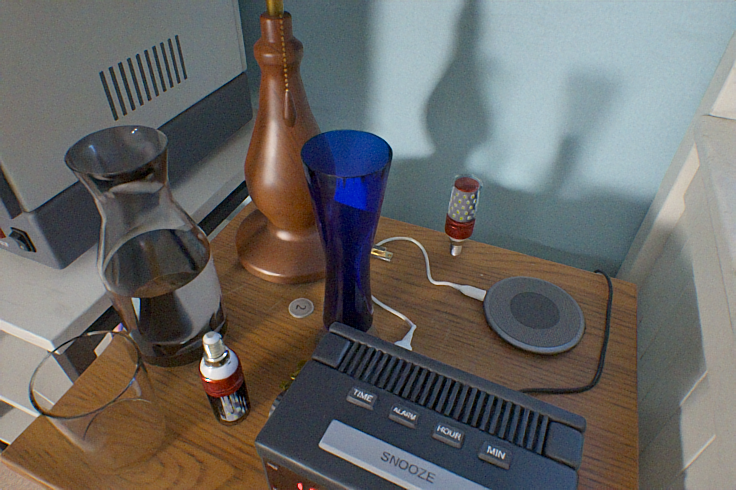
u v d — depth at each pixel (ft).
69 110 1.433
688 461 1.306
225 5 1.949
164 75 1.746
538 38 1.981
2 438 2.804
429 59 2.203
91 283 1.592
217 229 3.078
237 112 2.218
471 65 2.149
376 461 0.965
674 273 1.826
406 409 1.055
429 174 2.574
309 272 1.669
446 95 2.276
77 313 1.496
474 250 1.853
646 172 2.141
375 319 1.592
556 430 1.037
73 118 1.452
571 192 2.333
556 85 2.065
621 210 2.292
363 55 2.310
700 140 1.603
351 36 2.276
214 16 1.907
